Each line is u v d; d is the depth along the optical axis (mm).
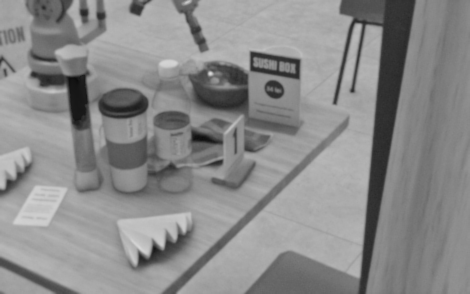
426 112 641
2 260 1280
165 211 1373
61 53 1311
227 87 1632
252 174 1466
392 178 672
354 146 2961
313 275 1668
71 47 1330
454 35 612
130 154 1378
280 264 1698
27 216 1362
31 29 1620
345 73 3457
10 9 2760
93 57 1881
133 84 1765
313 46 3688
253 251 2458
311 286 1643
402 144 659
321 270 1677
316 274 1669
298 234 2526
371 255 778
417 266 683
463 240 655
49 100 1647
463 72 616
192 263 1258
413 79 639
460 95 623
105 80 1782
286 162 1498
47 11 1587
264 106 1605
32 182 1449
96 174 1424
